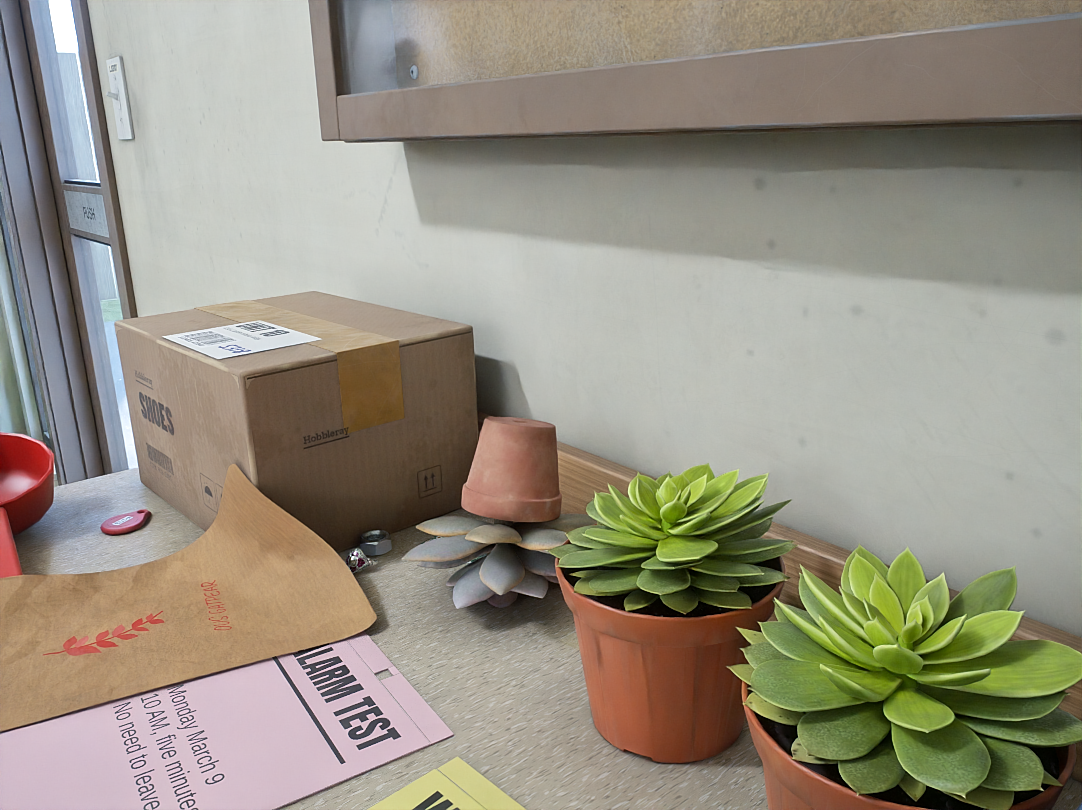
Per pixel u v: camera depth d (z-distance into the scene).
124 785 0.394
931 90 0.314
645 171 0.527
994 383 0.390
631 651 0.377
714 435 0.526
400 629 0.515
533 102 0.482
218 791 0.389
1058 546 0.383
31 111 2.191
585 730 0.423
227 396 0.560
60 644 0.507
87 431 2.423
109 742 0.423
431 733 0.423
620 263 0.559
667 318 0.537
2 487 0.692
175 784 0.394
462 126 0.538
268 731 0.427
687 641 0.365
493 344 0.687
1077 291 0.357
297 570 0.556
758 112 0.371
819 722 0.284
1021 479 0.389
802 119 0.356
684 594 0.374
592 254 0.578
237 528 0.581
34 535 0.656
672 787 0.385
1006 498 0.396
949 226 0.392
